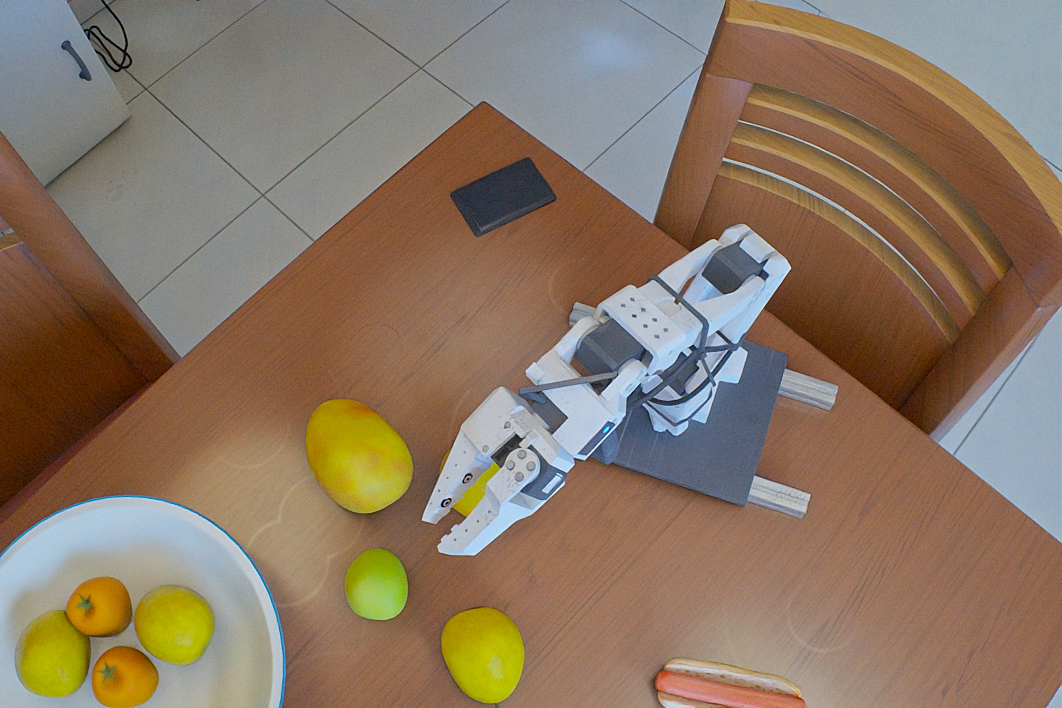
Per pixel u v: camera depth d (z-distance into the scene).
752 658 0.819
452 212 1.025
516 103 2.035
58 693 0.760
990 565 0.848
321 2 2.185
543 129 2.003
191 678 0.809
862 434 0.907
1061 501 1.629
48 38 1.711
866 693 0.802
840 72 0.856
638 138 1.988
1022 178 0.776
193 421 0.925
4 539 0.873
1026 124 1.840
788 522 0.872
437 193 1.036
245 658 0.804
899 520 0.869
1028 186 0.773
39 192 0.956
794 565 0.854
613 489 0.889
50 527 0.812
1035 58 1.711
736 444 0.878
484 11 2.157
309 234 1.901
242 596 0.811
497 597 0.847
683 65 2.075
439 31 2.132
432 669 0.820
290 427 0.921
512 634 0.785
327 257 1.004
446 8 2.164
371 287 0.987
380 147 1.991
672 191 1.035
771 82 0.892
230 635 0.817
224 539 0.806
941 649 0.816
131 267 1.877
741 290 0.663
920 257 0.911
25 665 0.749
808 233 1.013
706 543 0.865
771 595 0.843
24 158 1.847
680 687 0.775
